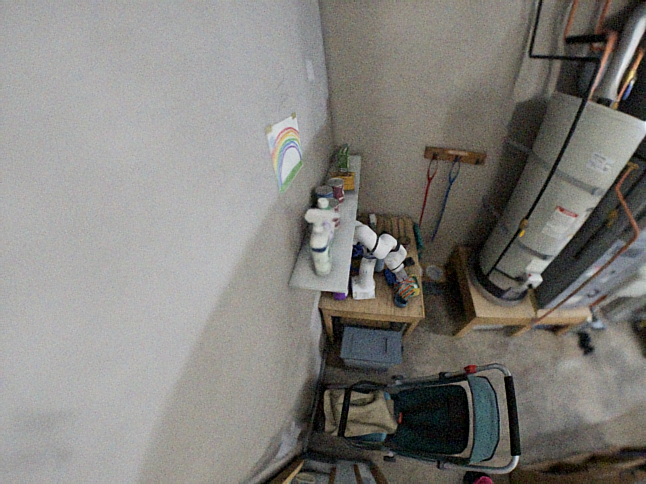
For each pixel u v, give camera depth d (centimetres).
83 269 13.2
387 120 118.0
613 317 115.2
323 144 108.4
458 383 136.7
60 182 10.3
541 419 94.3
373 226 163.6
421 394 86.3
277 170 55.0
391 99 107.0
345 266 73.5
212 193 31.5
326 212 56.0
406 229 162.2
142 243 20.0
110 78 11.6
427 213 165.3
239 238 40.9
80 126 10.7
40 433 6.7
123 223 17.3
